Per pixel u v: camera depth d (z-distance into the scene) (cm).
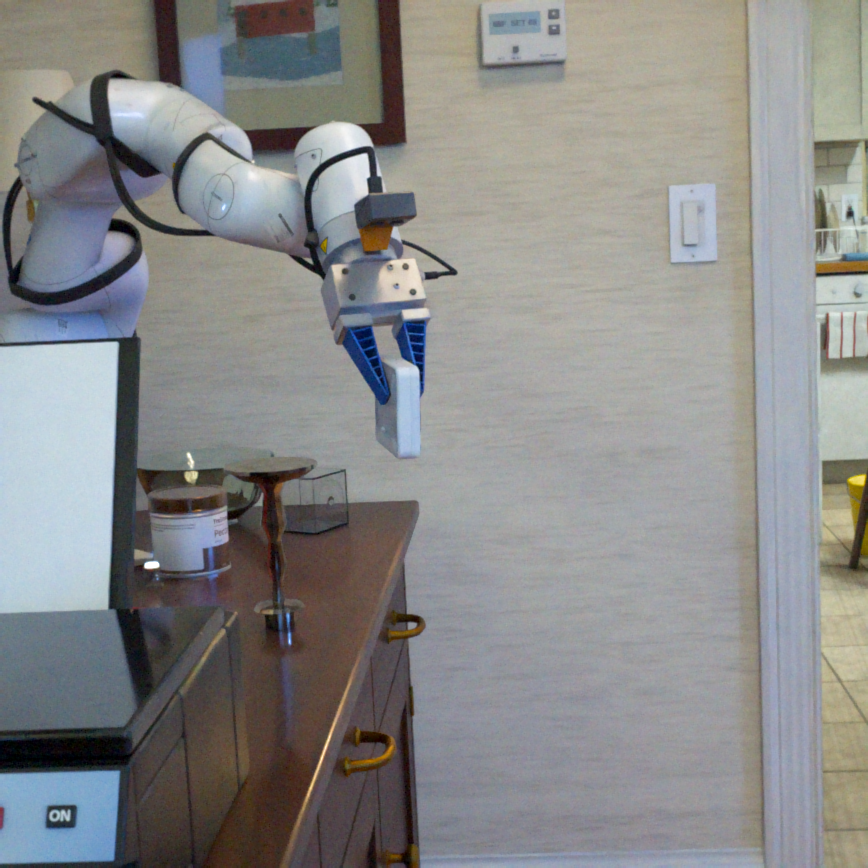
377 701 188.5
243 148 161.0
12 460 124.7
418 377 135.0
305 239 142.8
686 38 233.2
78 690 94.6
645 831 251.1
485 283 240.0
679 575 244.9
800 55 231.8
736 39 232.8
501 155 237.1
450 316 241.1
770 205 234.7
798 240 235.6
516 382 242.0
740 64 233.3
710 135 235.0
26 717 89.9
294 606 162.7
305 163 145.2
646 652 246.9
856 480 536.4
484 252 239.4
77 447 124.6
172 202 240.9
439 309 241.0
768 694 244.9
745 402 240.4
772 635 243.8
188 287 242.7
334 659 151.4
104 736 87.1
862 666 403.9
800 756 246.8
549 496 244.2
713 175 235.8
